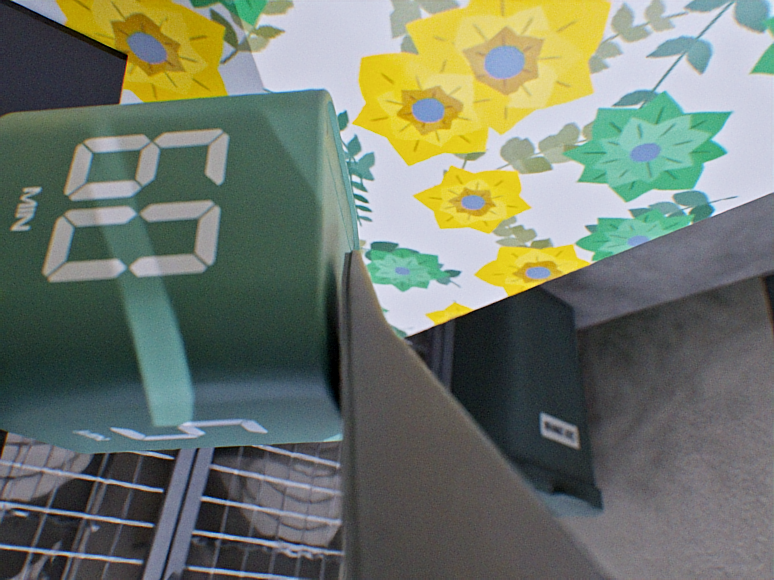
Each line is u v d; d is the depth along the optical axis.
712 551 1.358
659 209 0.207
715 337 1.545
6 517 0.774
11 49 0.172
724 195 0.196
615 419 1.702
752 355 1.449
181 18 0.157
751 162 0.180
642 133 0.175
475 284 0.276
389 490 0.051
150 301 0.078
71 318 0.078
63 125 0.094
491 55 0.156
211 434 0.104
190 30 0.160
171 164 0.089
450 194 0.214
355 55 0.161
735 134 0.171
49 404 0.083
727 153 0.178
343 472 0.053
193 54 0.168
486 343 1.607
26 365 0.079
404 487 0.051
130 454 1.289
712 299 1.592
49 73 0.179
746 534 1.314
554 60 0.155
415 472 0.053
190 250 0.081
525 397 1.458
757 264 1.466
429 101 0.174
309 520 1.037
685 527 1.428
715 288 1.597
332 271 0.098
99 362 0.078
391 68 0.164
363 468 0.053
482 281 0.272
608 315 1.828
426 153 0.195
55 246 0.083
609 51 0.150
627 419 1.670
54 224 0.085
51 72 0.178
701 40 0.144
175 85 0.180
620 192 0.201
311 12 0.150
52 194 0.088
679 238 1.405
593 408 1.780
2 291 0.080
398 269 0.272
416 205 0.223
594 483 1.533
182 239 0.082
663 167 0.187
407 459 0.054
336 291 0.102
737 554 1.314
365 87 0.172
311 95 0.095
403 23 0.150
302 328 0.077
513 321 1.574
